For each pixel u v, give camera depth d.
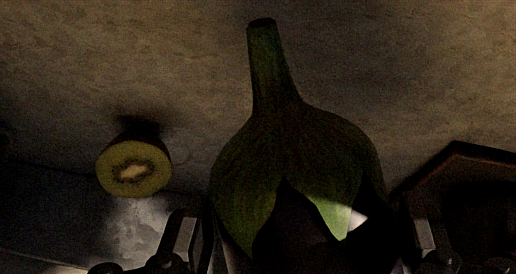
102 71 0.359
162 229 0.527
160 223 0.529
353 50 0.313
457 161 0.398
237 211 0.191
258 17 0.296
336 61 0.324
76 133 0.449
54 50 0.341
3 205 0.502
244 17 0.297
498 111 0.352
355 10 0.281
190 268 0.182
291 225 0.186
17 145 0.487
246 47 0.321
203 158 0.467
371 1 0.273
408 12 0.277
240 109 0.387
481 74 0.317
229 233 0.198
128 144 0.402
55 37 0.327
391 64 0.320
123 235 0.517
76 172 0.530
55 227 0.505
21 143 0.482
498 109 0.350
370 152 0.199
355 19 0.288
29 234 0.496
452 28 0.283
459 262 0.162
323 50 0.316
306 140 0.190
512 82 0.320
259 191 0.186
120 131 0.437
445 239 0.180
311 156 0.187
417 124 0.380
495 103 0.343
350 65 0.326
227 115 0.397
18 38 0.331
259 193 0.186
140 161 0.411
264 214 0.186
